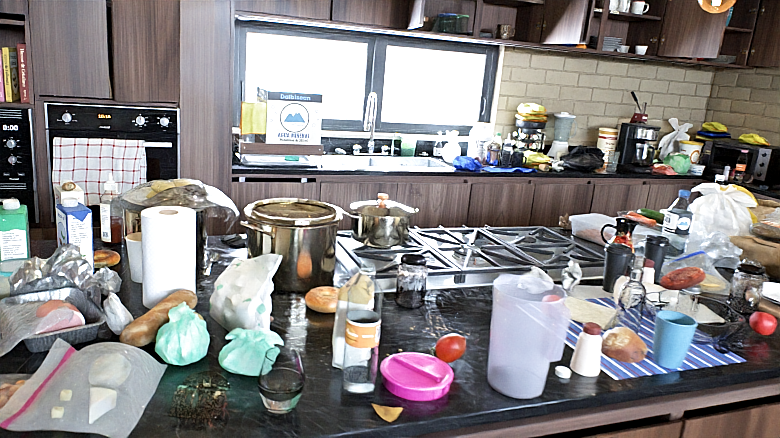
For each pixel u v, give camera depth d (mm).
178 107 3030
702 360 1430
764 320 1571
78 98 2863
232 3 2968
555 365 1344
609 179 4108
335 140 3977
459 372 1277
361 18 3485
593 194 4095
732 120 4864
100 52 2823
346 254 1957
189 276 1463
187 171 3107
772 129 4549
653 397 1302
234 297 1351
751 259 2156
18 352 1204
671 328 1340
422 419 1098
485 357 1353
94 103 2955
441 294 1700
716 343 1468
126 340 1211
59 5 2716
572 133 4664
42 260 1352
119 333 1291
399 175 3540
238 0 3226
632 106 4799
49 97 2818
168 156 3035
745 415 1398
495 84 4378
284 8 3320
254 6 3262
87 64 2818
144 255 1426
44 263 1348
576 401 1219
